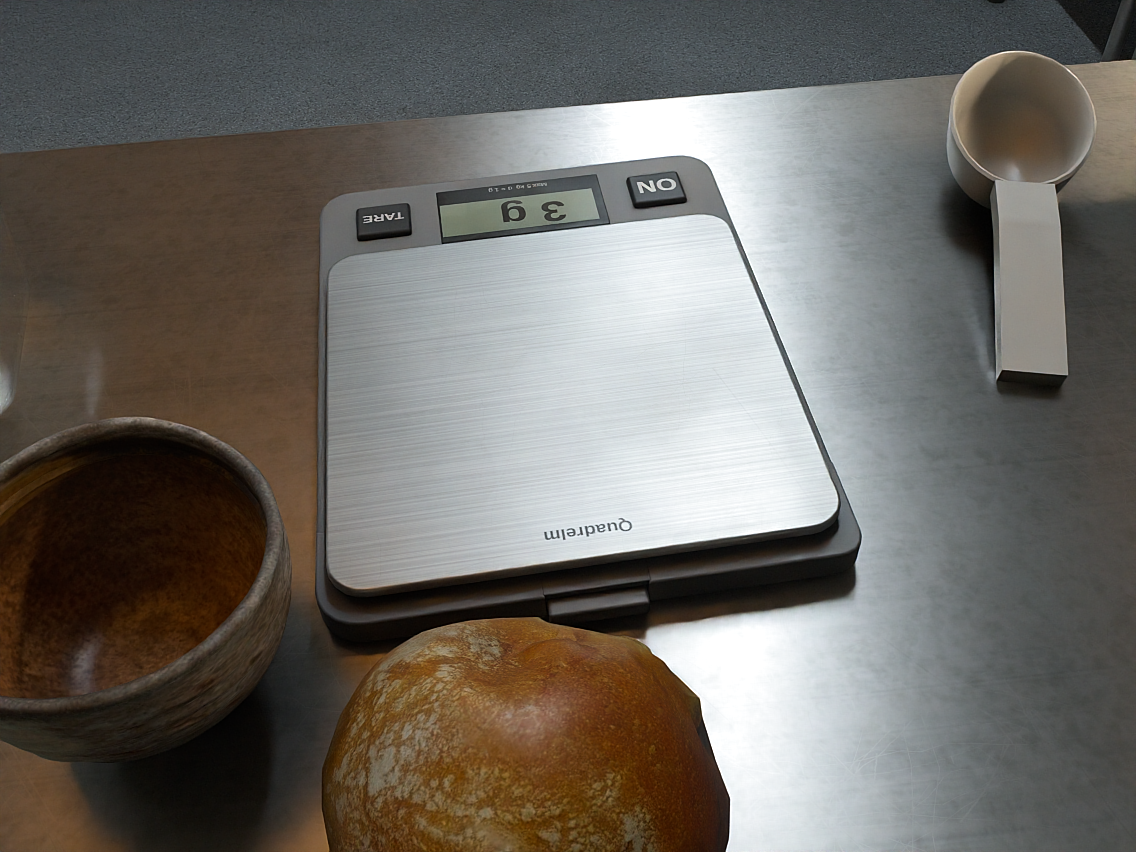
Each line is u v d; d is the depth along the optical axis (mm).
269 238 465
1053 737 301
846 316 419
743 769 298
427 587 321
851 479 365
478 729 240
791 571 331
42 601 311
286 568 283
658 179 456
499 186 460
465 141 509
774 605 333
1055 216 413
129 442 306
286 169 499
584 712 245
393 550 327
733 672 318
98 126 2206
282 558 279
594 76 2267
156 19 2504
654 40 2358
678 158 470
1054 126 461
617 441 353
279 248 460
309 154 506
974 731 303
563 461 348
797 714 308
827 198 469
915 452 372
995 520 351
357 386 374
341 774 252
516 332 390
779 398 363
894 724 305
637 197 448
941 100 518
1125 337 406
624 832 235
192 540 326
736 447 350
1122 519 350
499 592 323
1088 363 397
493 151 502
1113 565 338
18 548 304
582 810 233
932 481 363
